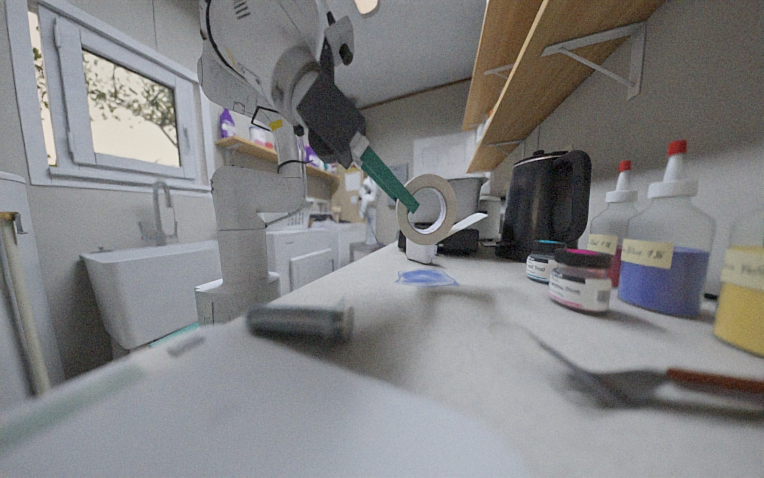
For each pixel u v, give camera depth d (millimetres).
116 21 865
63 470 51
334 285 262
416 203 237
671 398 91
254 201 327
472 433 62
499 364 117
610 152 377
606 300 170
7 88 631
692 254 158
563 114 536
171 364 92
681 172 170
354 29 1541
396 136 2718
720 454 68
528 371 112
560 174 353
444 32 1617
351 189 2500
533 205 377
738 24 198
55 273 746
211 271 911
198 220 1228
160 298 742
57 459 53
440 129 2467
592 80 426
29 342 520
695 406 87
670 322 159
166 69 1062
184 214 1158
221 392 77
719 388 82
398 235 574
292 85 188
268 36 174
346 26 200
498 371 112
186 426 64
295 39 189
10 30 624
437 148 2374
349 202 2538
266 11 170
